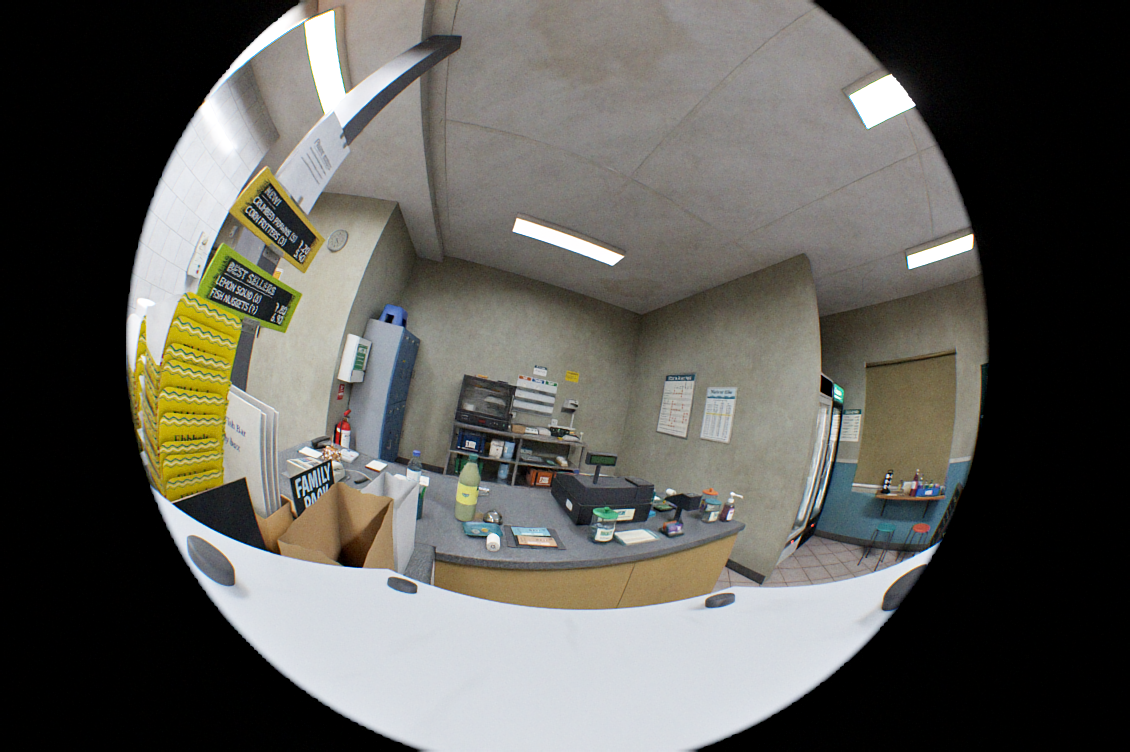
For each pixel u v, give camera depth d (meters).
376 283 2.395
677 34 0.532
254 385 1.470
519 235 2.877
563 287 4.139
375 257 2.178
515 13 0.541
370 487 0.502
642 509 1.138
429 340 3.454
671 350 3.575
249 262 0.335
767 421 1.891
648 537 0.934
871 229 0.954
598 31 0.635
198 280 0.586
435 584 0.600
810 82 0.375
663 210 1.985
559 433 3.591
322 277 1.879
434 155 1.697
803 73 0.353
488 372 3.658
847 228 1.151
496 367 3.702
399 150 1.486
